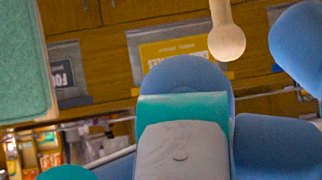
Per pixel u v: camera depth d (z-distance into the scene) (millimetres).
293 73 165
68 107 2582
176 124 116
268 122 146
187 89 128
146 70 2611
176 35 2612
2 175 8558
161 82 130
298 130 143
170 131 115
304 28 162
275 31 167
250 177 142
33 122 2574
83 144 10570
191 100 121
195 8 2589
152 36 2609
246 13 2595
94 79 2583
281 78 2600
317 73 158
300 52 161
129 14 2581
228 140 118
